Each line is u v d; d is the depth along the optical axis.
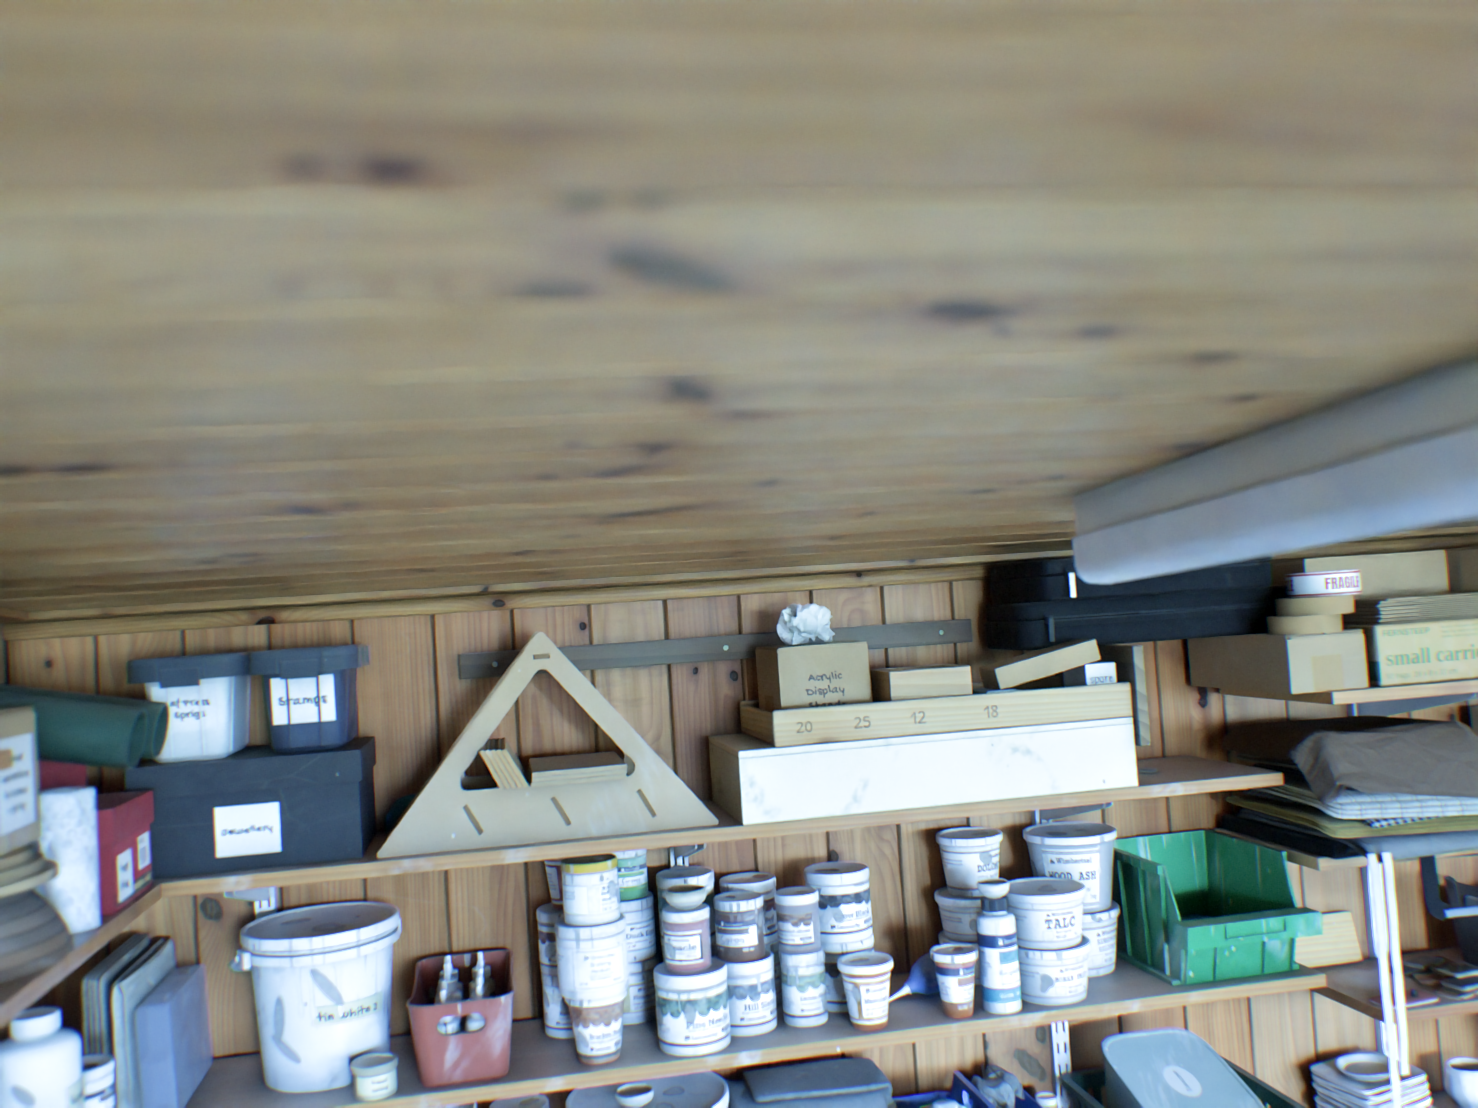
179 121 0.338
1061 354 0.676
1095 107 0.373
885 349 0.637
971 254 0.498
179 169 0.367
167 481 0.842
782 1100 1.734
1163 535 1.108
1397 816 1.699
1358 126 0.401
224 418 0.678
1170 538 1.097
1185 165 0.423
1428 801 1.709
